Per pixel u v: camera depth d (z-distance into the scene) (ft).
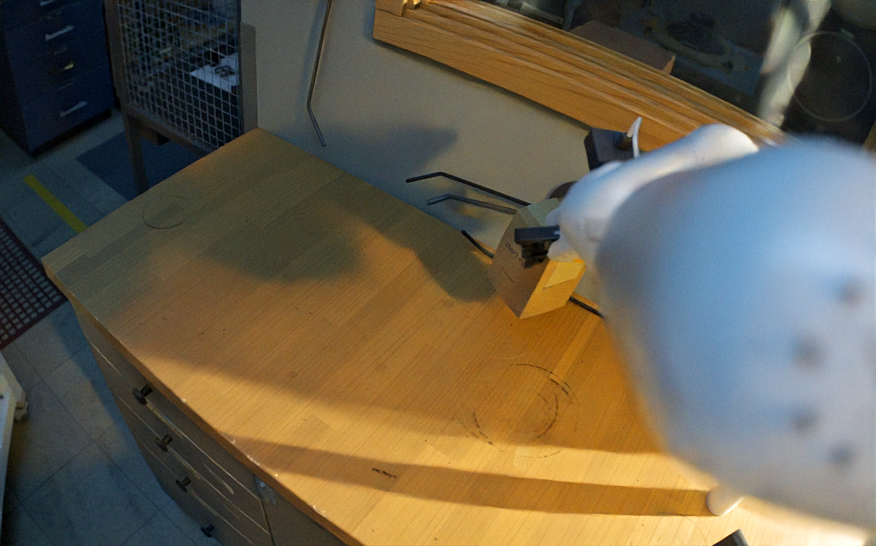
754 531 1.945
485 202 2.828
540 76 2.310
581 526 1.958
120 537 4.263
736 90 6.137
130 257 2.658
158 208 2.932
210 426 2.101
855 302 0.266
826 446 0.277
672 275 0.348
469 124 2.698
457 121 2.728
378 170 3.194
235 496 2.764
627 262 0.487
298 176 3.246
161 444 2.841
